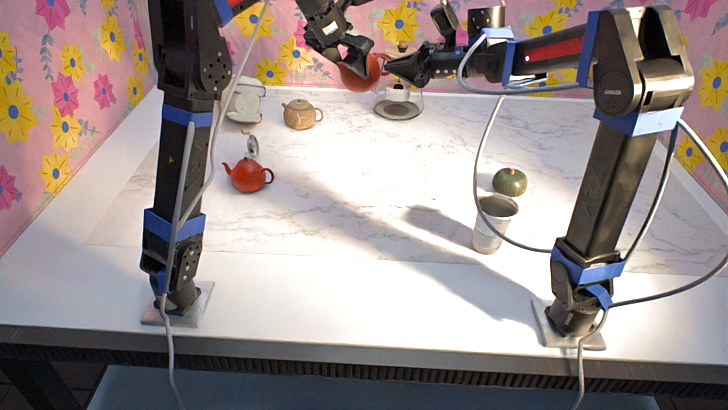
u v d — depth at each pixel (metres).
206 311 0.733
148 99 1.308
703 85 1.036
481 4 1.217
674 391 0.675
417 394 1.135
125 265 0.807
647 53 0.529
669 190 1.012
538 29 1.249
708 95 1.019
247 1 0.607
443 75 0.823
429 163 1.076
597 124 1.242
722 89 0.979
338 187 0.996
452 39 0.802
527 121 1.247
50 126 0.931
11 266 0.799
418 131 1.192
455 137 1.172
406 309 0.744
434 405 1.114
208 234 0.871
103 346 0.683
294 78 1.376
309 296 0.761
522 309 0.748
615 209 0.583
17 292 0.755
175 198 0.627
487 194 0.822
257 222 0.901
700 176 1.033
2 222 0.817
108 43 1.124
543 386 0.690
